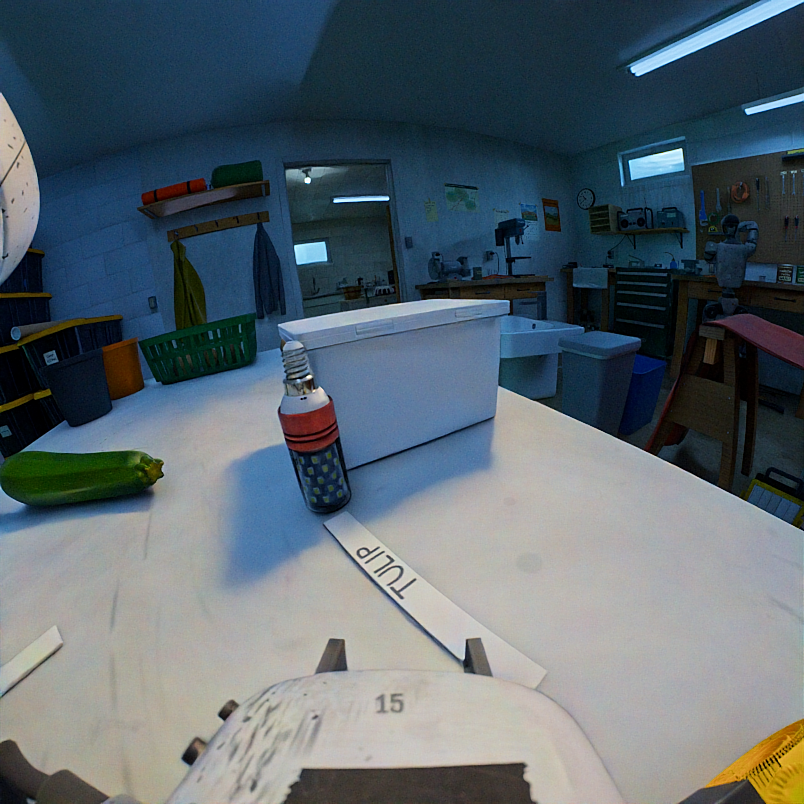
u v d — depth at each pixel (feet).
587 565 0.352
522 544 0.420
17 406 3.744
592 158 8.374
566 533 0.419
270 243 7.012
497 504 0.518
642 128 5.907
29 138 2.846
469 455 0.687
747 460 2.748
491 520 0.483
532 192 9.301
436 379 0.711
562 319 11.443
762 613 0.173
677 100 4.042
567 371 4.310
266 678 0.259
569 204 9.999
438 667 0.266
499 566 0.391
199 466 0.767
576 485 0.520
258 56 3.576
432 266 7.889
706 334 2.167
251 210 6.783
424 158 7.782
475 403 0.793
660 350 7.306
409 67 4.611
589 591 0.312
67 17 1.337
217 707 0.216
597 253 9.878
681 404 2.756
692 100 3.819
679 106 4.242
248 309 7.550
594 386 3.870
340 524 0.512
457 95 5.784
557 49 3.566
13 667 0.172
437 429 0.761
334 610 0.356
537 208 9.563
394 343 0.635
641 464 0.526
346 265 19.162
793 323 3.998
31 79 1.822
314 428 0.487
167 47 2.616
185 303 6.687
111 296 6.054
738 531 0.291
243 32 2.876
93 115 3.307
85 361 1.250
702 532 0.323
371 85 5.225
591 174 8.733
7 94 1.772
